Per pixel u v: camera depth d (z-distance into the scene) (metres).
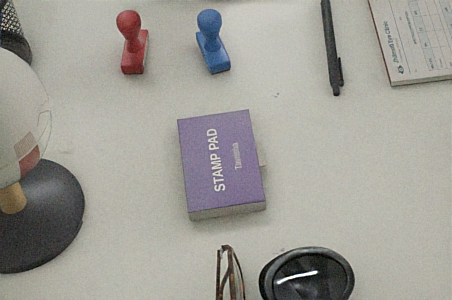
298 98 0.916
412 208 0.825
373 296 0.774
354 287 0.780
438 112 0.892
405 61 0.926
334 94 0.908
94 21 1.008
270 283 0.769
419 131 0.879
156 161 0.880
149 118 0.915
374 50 0.949
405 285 0.778
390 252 0.799
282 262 0.783
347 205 0.833
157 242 0.823
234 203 0.825
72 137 0.907
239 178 0.842
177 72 0.951
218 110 0.915
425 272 0.784
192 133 0.880
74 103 0.935
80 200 0.848
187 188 0.840
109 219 0.843
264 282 0.771
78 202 0.846
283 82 0.931
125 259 0.815
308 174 0.857
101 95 0.939
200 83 0.939
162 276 0.801
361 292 0.777
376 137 0.878
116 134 0.905
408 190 0.838
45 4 1.031
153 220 0.838
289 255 0.788
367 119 0.893
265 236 0.819
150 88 0.940
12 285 0.807
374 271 0.788
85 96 0.940
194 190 0.838
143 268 0.807
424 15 0.964
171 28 0.992
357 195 0.839
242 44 0.969
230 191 0.834
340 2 0.997
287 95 0.920
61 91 0.947
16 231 0.822
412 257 0.794
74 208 0.841
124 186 0.865
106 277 0.805
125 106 0.927
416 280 0.780
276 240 0.815
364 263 0.794
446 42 0.938
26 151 0.720
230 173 0.847
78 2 1.029
